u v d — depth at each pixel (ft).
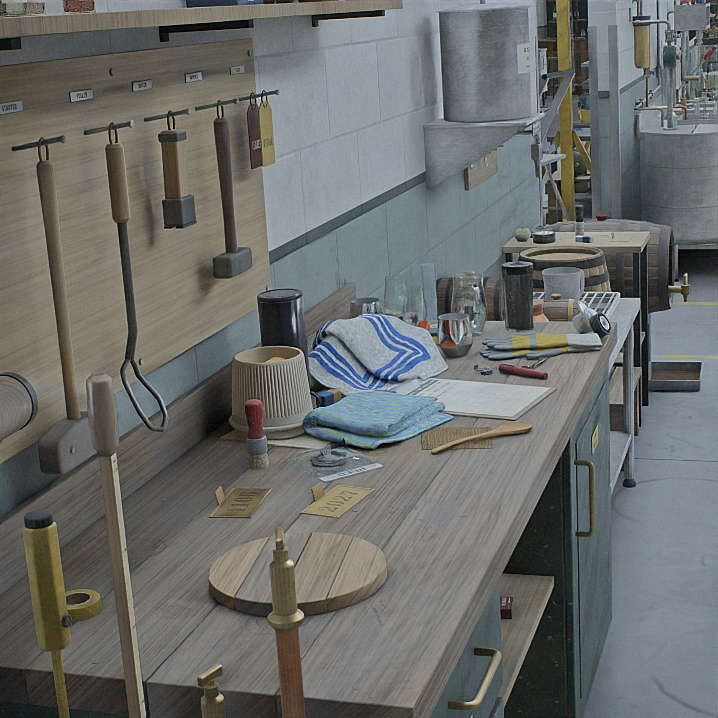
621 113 24.655
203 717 5.313
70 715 5.772
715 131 24.260
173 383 8.463
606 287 16.215
